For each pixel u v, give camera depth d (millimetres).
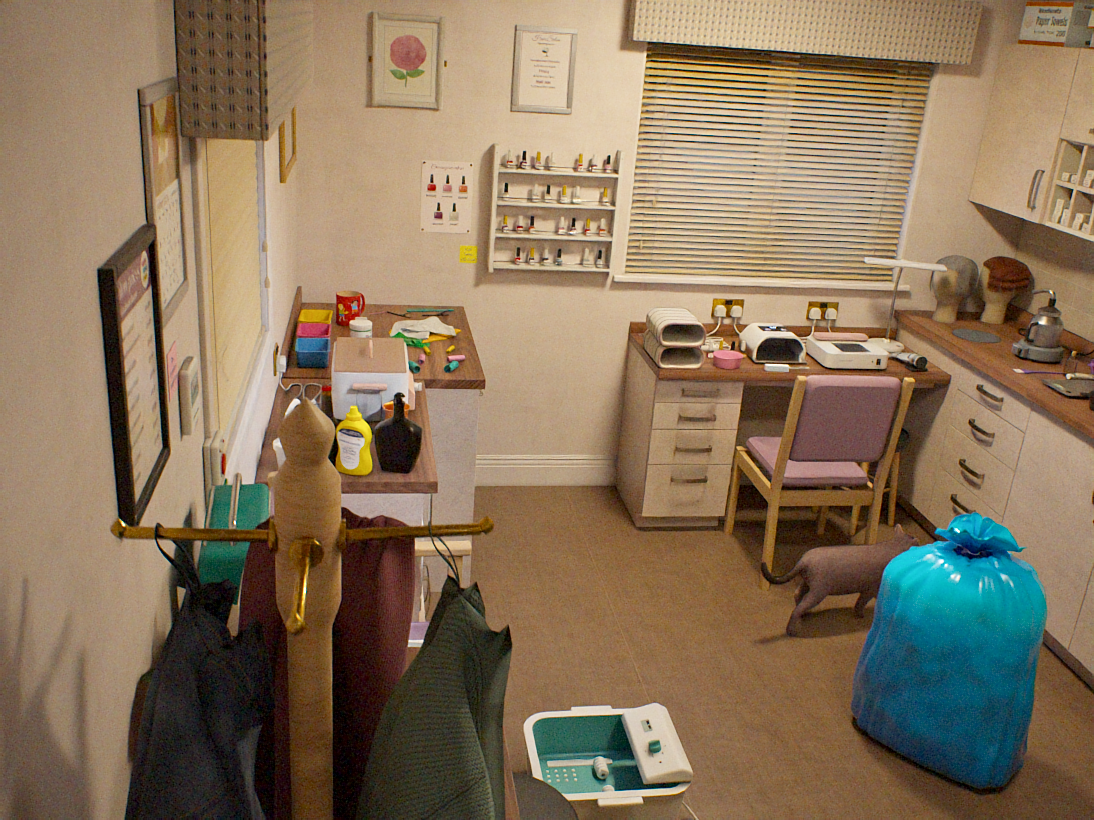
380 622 1164
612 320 4622
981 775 3024
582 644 3653
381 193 4259
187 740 972
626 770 3006
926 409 4588
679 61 4280
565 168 4337
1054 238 4529
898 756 3201
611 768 3009
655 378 4241
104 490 1183
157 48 1450
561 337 4615
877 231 4693
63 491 1023
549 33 4122
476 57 4118
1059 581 3694
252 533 953
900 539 3839
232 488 1702
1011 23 4399
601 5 4118
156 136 1424
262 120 1642
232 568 1583
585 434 4811
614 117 4290
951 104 4492
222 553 1578
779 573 4231
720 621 3858
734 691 3457
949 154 4576
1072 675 3684
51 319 979
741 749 3181
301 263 4315
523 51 4132
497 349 4589
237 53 1600
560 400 4727
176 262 1583
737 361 4241
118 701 1258
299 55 2337
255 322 2894
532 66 4159
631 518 4603
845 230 4697
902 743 3143
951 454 4388
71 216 1041
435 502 3769
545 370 4661
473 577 4030
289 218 3884
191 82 1605
